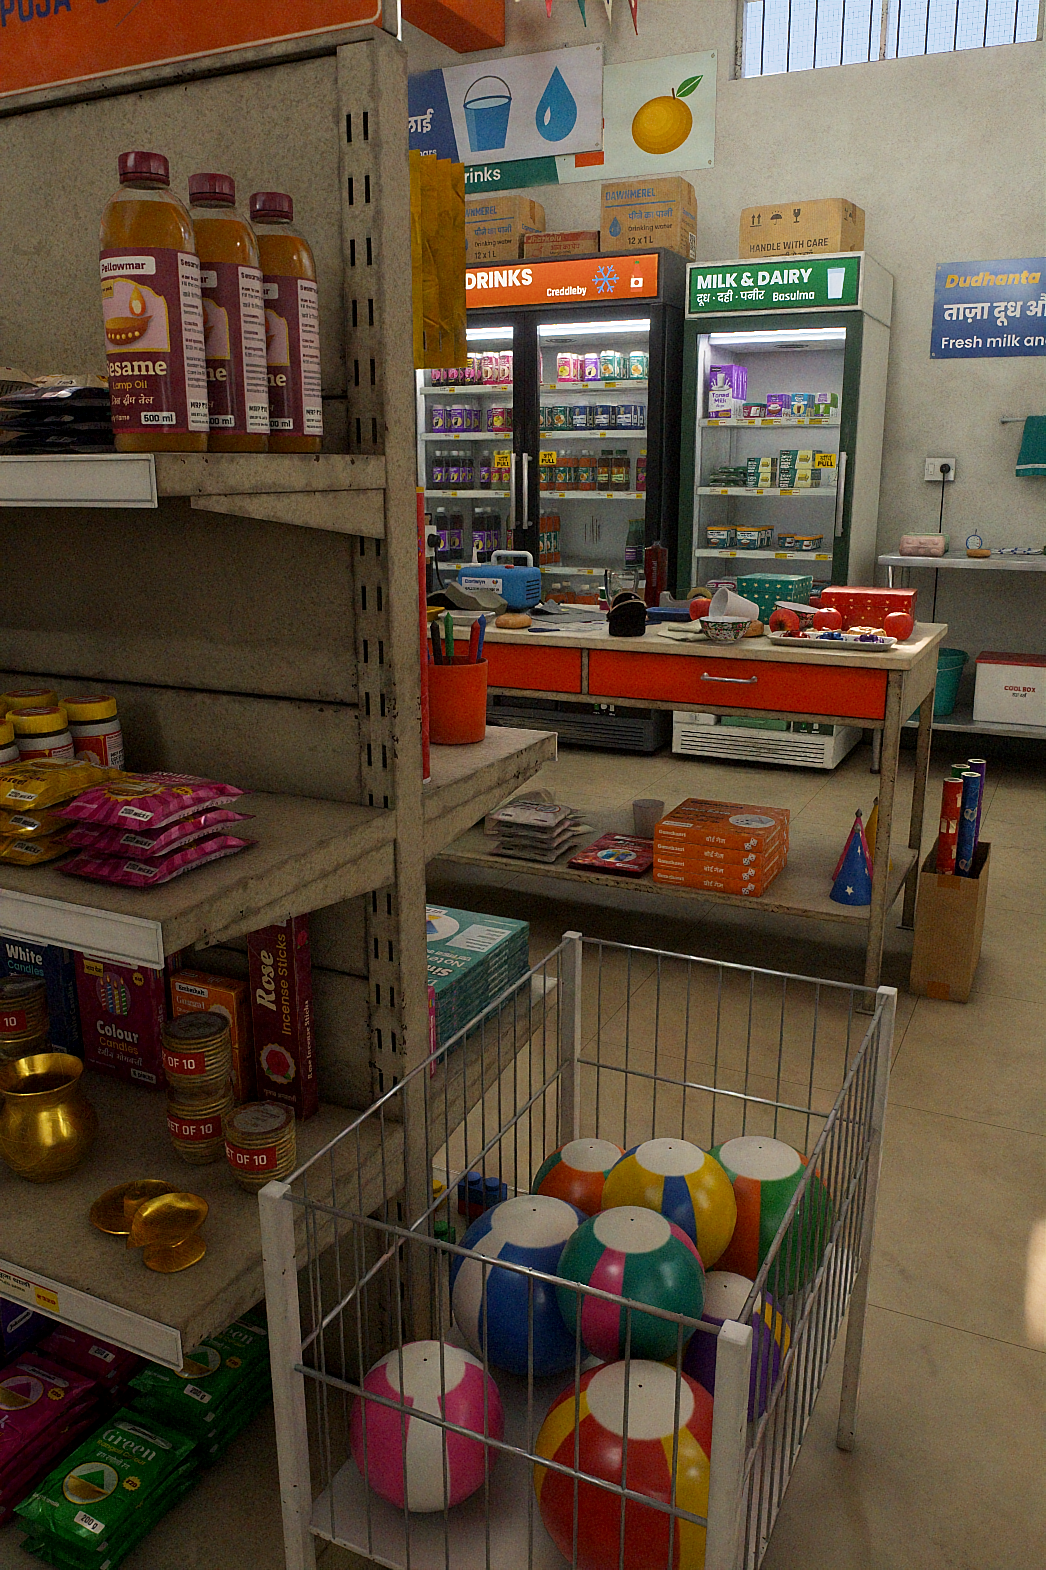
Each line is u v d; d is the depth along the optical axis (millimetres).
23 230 1196
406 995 1209
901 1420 1511
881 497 4956
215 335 902
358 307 1043
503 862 2990
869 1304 1726
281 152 1049
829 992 2761
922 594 4975
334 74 1010
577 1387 865
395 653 1118
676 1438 836
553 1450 954
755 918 3215
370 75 988
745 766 4839
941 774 4708
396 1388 1023
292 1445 1006
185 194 1103
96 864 956
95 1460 1177
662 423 4629
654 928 3148
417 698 1163
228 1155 1104
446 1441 999
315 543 1129
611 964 2921
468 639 2862
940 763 4882
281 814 1134
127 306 835
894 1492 1403
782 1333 964
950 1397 1548
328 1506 1058
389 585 1096
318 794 1197
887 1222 1916
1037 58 4347
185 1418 1248
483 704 1424
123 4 1093
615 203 4686
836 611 2741
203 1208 1037
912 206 4648
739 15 4833
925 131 4566
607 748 5152
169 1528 1172
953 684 4662
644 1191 1176
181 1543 1155
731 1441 805
